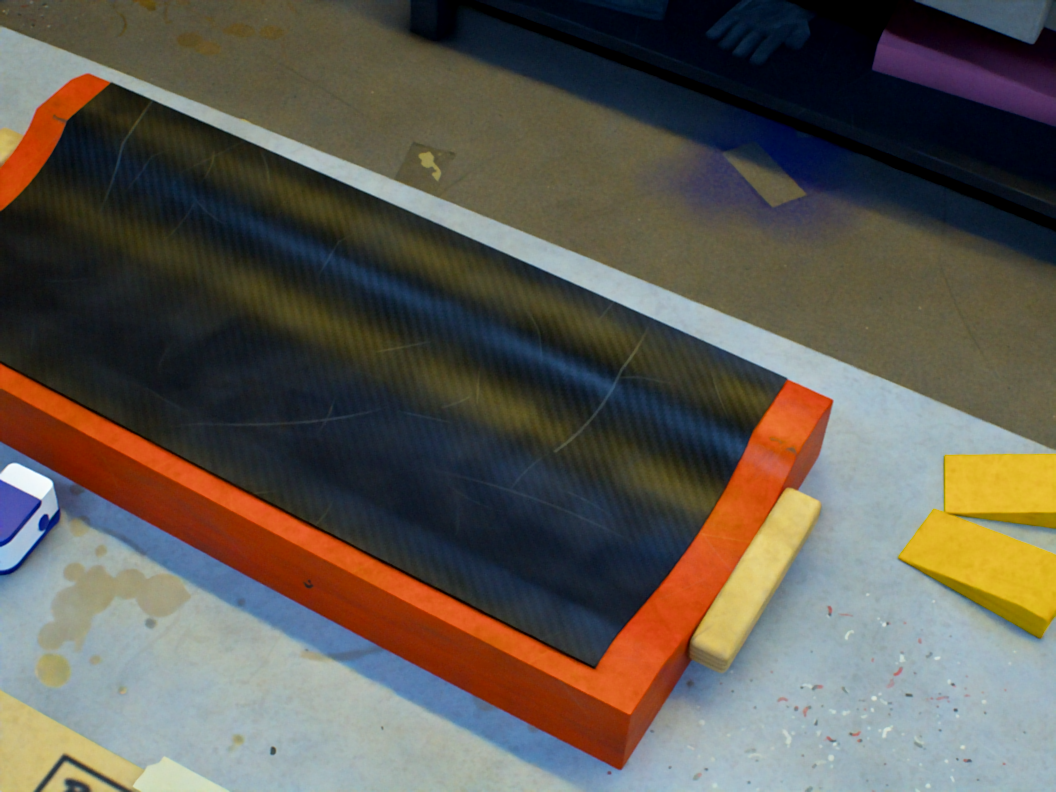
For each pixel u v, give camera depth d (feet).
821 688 3.416
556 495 3.507
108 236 3.874
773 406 3.602
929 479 3.768
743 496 3.534
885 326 8.179
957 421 3.879
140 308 3.731
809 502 3.528
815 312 8.201
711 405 3.579
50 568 3.452
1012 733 3.379
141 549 3.499
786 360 3.955
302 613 3.435
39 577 3.436
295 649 3.382
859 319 8.194
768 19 8.867
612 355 3.645
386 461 3.492
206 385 3.566
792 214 8.611
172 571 3.472
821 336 8.107
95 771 3.172
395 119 8.840
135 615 3.399
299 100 8.884
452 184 8.565
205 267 3.828
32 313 3.634
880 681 3.436
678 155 8.821
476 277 3.757
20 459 3.617
